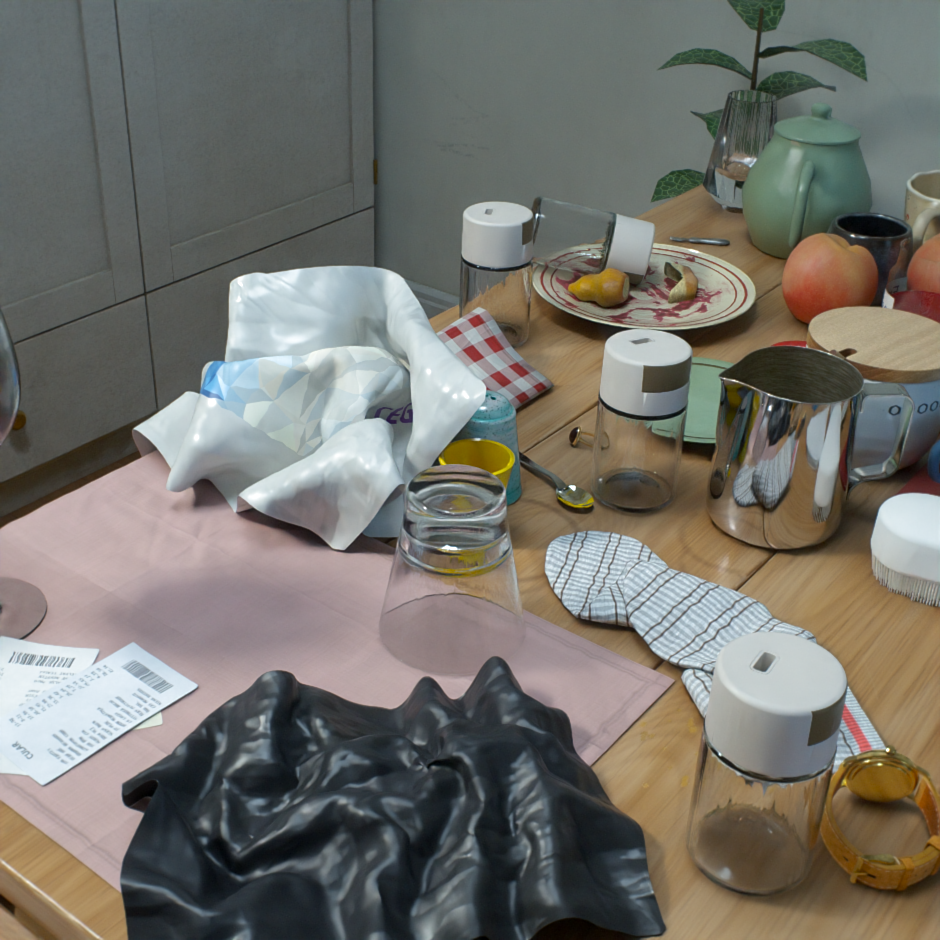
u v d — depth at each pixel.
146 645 0.753
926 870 0.612
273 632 0.766
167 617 0.775
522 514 0.884
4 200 1.997
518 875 0.598
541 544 0.854
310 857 0.605
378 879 0.580
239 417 0.858
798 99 2.130
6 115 1.951
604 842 0.619
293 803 0.626
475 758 0.617
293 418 0.871
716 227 1.370
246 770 0.632
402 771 0.635
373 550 0.841
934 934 0.593
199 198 2.310
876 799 0.657
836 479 0.832
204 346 2.431
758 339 1.135
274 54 2.338
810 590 0.819
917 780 0.646
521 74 2.439
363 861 0.597
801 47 1.819
